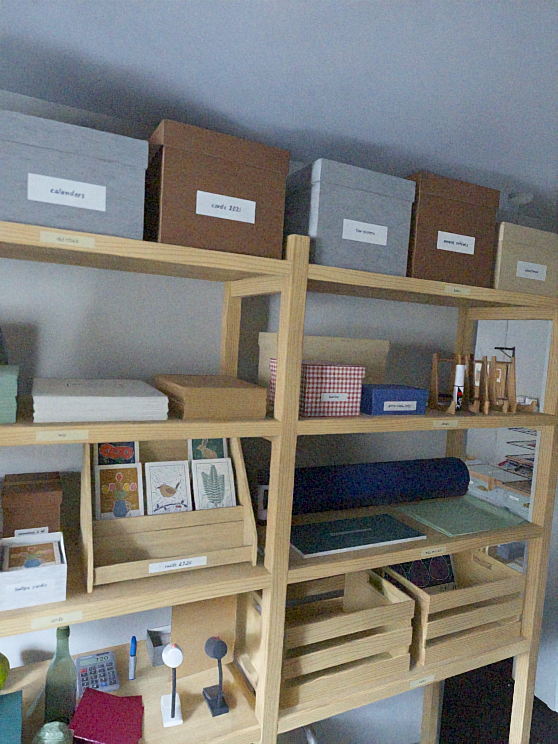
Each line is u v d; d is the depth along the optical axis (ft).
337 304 5.651
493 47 3.056
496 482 11.947
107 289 4.555
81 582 3.533
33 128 2.893
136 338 4.712
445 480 5.792
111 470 3.847
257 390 3.779
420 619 4.857
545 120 3.977
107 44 3.289
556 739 7.870
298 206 4.039
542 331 13.220
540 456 5.283
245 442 5.319
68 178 3.006
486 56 3.154
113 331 4.615
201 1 2.799
